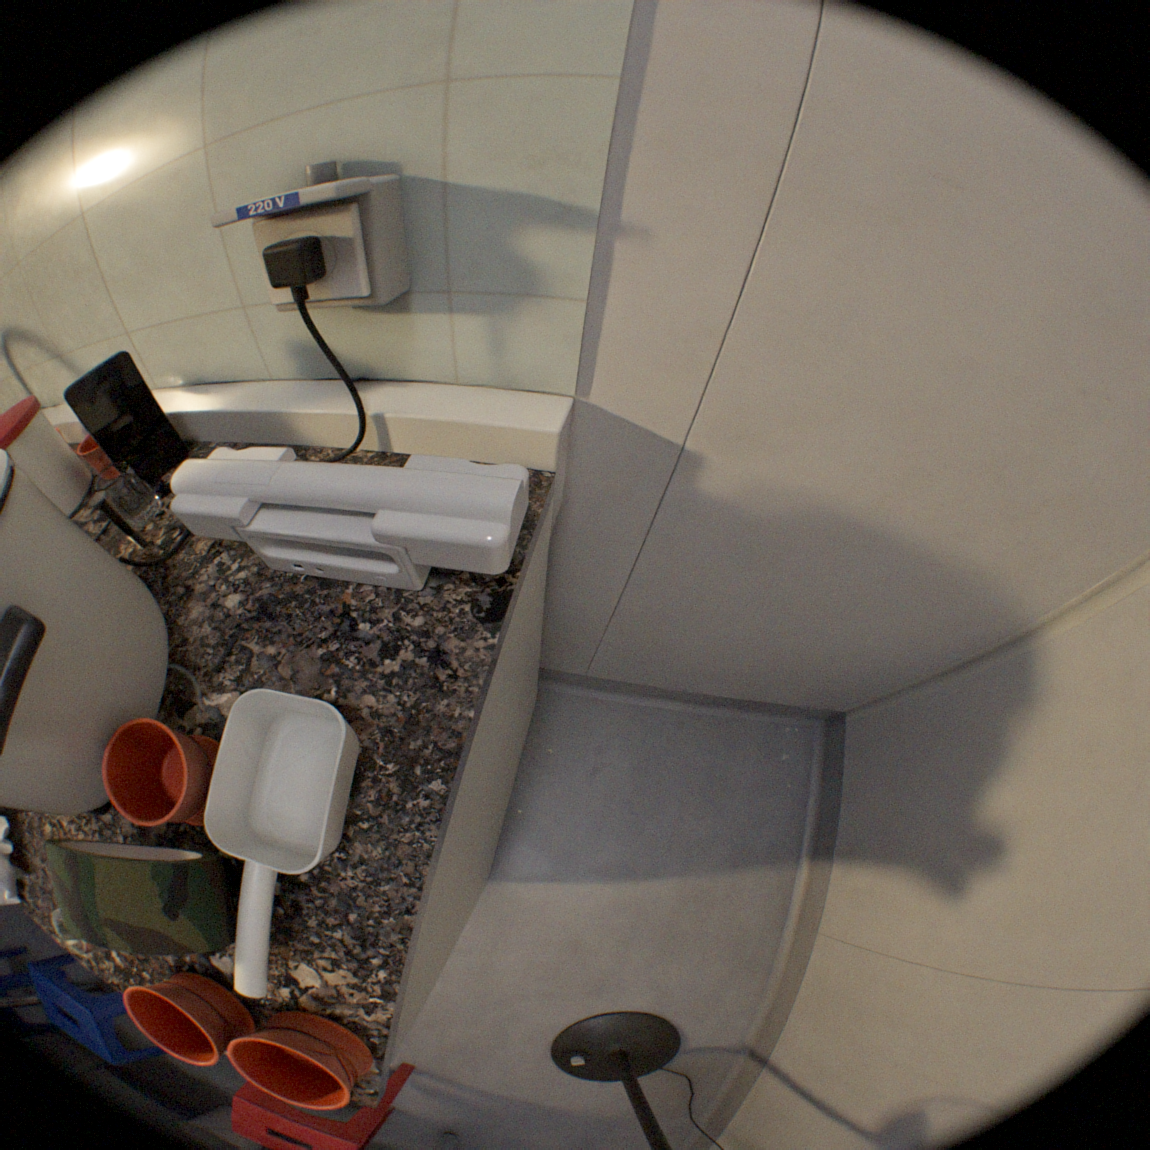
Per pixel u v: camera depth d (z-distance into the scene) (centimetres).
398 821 22.3
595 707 117.2
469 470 25.8
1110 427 19.7
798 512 44.1
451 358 33.0
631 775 107.9
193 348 31.4
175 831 19.3
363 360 33.7
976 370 22.8
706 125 12.1
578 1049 60.9
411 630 28.9
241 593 29.2
